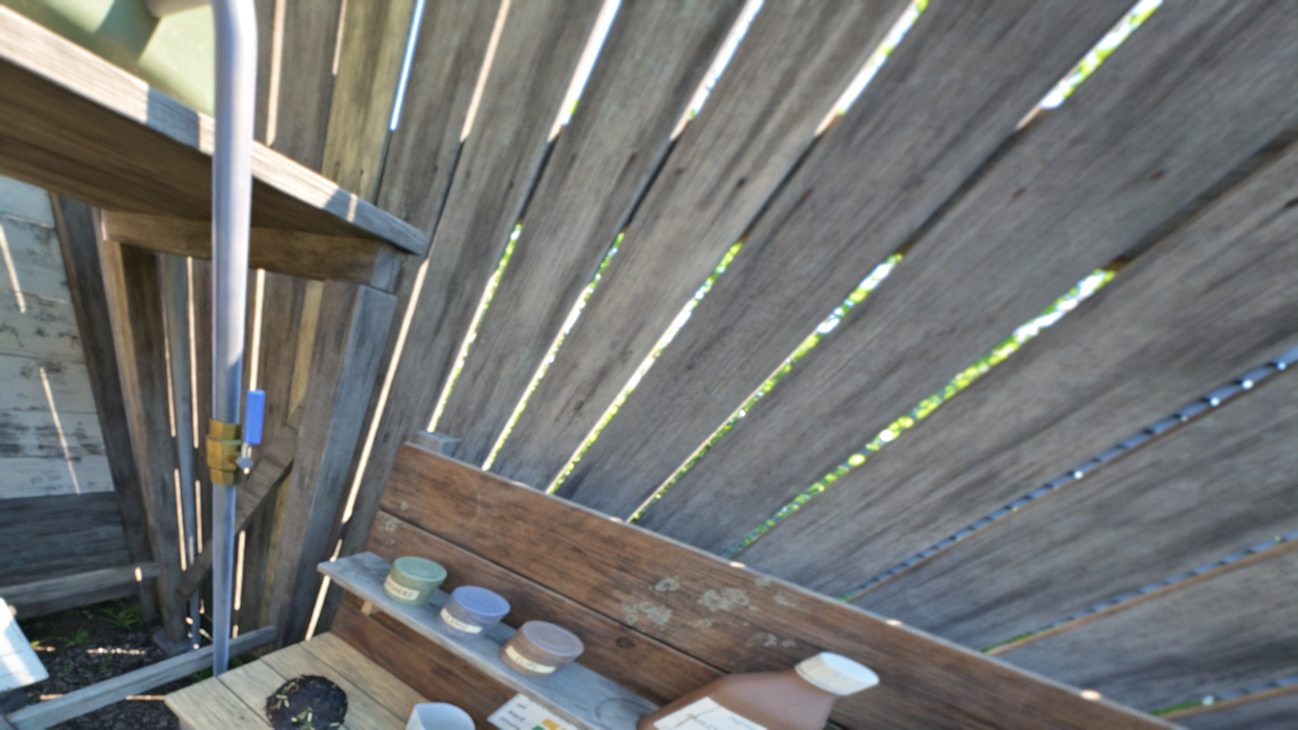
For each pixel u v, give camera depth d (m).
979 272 0.322
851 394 0.390
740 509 0.480
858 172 0.335
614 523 0.445
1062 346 0.315
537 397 0.559
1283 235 0.255
